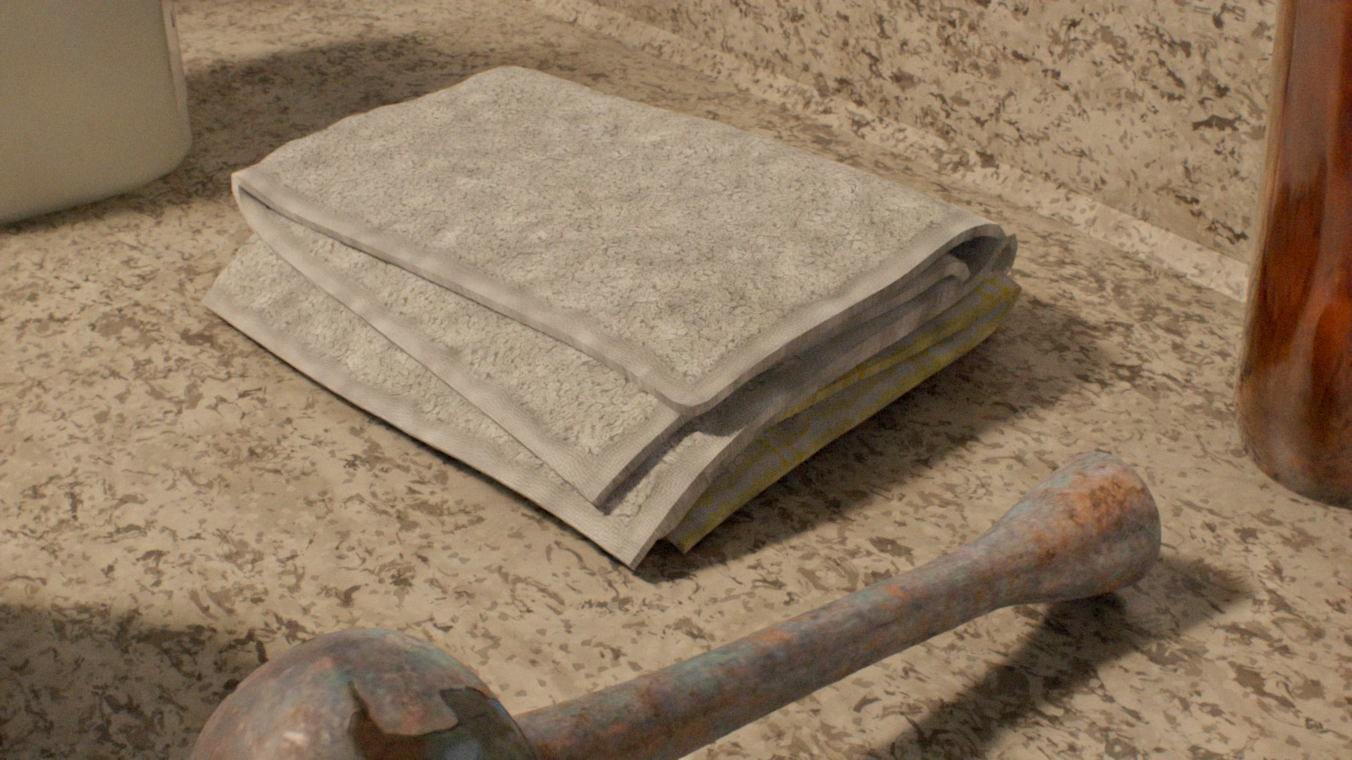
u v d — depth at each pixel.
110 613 0.371
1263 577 0.365
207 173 0.617
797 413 0.412
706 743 0.291
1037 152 0.553
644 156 0.487
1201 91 0.485
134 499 0.414
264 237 0.493
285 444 0.436
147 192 0.603
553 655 0.353
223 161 0.627
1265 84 0.463
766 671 0.297
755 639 0.302
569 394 0.397
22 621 0.368
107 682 0.348
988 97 0.565
